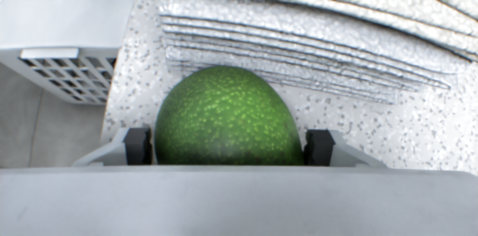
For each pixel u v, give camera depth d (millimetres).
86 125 980
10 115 897
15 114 903
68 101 921
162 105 151
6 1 436
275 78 201
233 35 140
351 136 222
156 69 192
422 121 237
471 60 150
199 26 132
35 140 928
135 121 189
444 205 108
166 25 133
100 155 121
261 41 144
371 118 226
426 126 237
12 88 897
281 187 104
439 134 240
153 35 192
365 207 102
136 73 189
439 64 148
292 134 153
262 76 199
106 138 184
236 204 96
